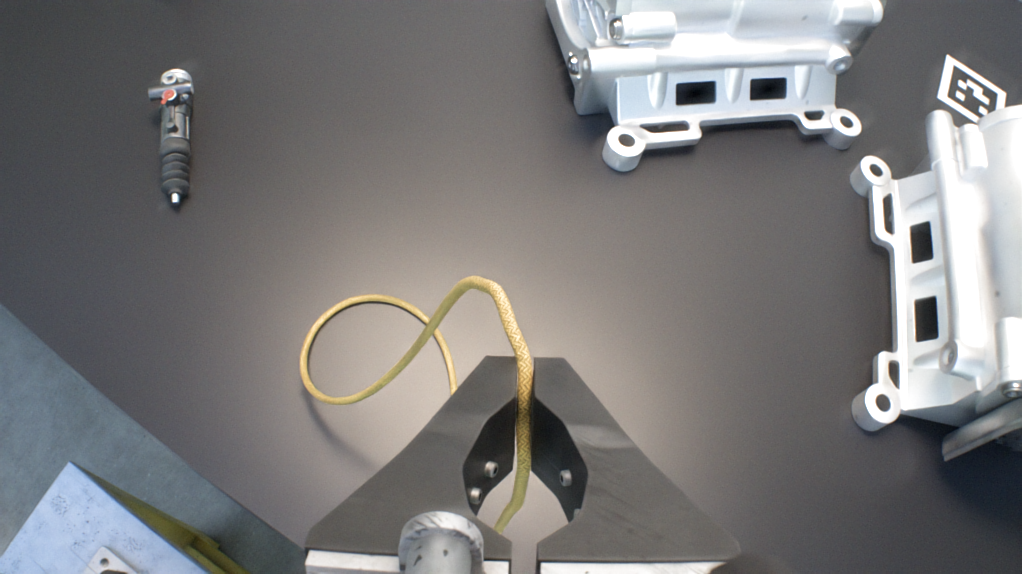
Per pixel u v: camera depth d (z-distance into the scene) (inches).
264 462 15.92
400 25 22.27
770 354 18.45
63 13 21.47
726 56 19.29
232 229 18.47
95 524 22.80
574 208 19.82
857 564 16.12
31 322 16.67
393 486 6.23
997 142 17.48
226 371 16.77
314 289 17.96
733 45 19.38
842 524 16.56
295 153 19.72
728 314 18.85
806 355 18.54
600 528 5.83
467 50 22.04
